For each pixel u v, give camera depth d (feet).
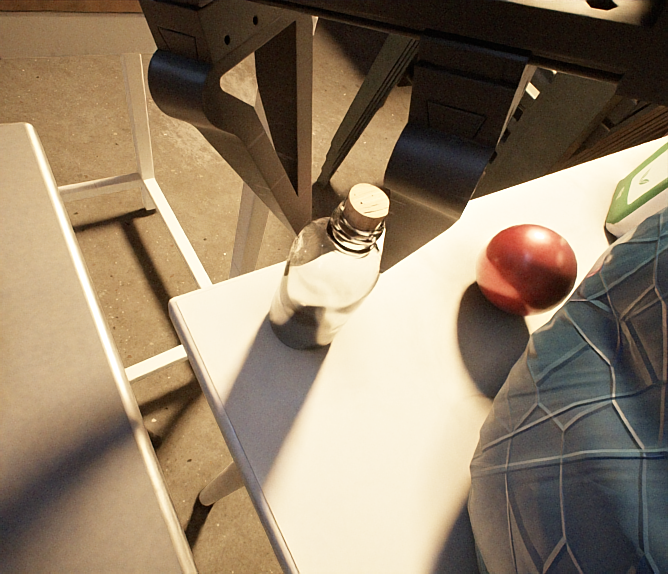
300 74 0.424
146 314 2.915
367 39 6.123
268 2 0.274
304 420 0.623
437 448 0.669
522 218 1.085
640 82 0.197
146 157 2.837
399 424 0.670
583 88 2.033
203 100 0.327
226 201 3.676
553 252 0.733
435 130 0.269
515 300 0.763
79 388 0.463
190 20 0.301
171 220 2.887
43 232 0.543
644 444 0.387
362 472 0.611
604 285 0.522
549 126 2.207
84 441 0.439
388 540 0.574
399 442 0.654
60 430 0.437
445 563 0.583
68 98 3.698
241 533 2.423
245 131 0.381
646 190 1.088
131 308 2.903
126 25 0.765
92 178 3.349
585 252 1.098
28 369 0.456
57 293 0.509
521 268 0.738
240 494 2.526
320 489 0.580
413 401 0.700
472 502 0.540
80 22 0.720
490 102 0.236
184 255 2.777
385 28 0.248
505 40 0.213
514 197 1.124
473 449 0.690
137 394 2.629
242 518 2.464
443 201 0.276
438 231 0.351
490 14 0.207
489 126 0.248
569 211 1.179
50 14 0.689
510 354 0.826
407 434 0.665
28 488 0.404
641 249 0.502
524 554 0.435
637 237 0.523
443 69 0.239
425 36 0.230
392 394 0.694
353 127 3.462
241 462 0.569
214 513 2.432
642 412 0.406
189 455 2.546
